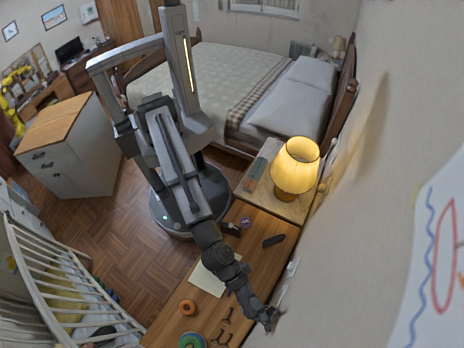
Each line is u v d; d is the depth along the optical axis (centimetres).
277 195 93.0
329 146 102.4
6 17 70.6
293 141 76.8
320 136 124.7
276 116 119.1
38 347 35.6
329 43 222.1
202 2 259.0
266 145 114.0
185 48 64.9
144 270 124.7
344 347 12.2
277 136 125.5
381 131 33.2
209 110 140.3
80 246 131.4
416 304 7.5
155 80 175.3
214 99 148.9
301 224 85.0
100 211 153.0
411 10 19.0
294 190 75.3
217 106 142.1
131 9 226.2
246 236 81.0
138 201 159.7
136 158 103.8
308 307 29.2
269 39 266.7
